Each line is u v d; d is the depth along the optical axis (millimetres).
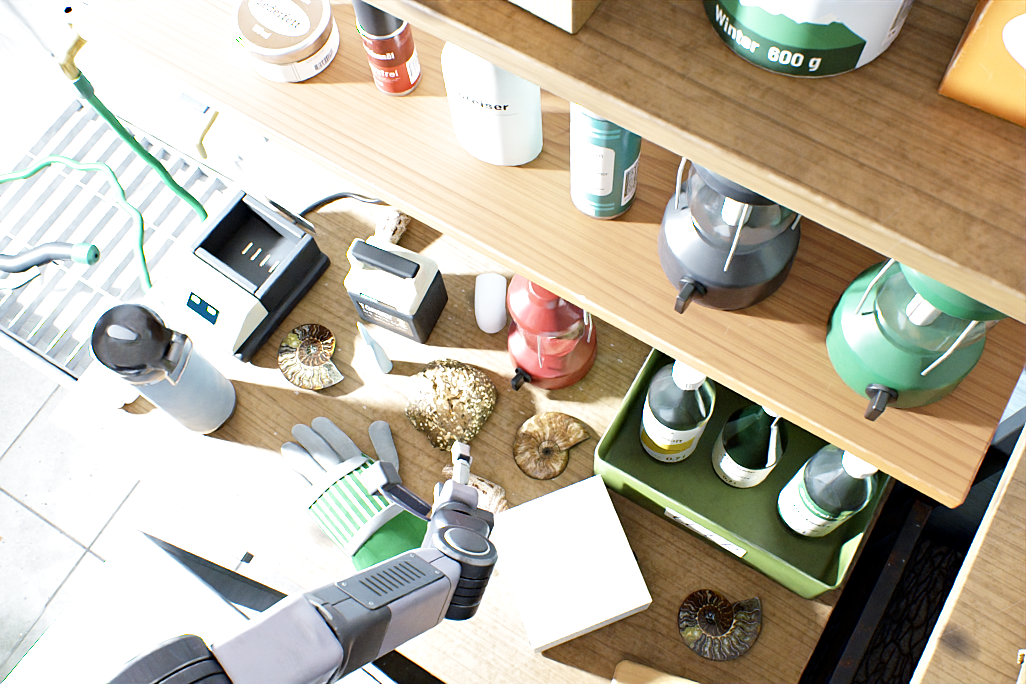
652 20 527
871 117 499
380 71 879
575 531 1088
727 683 1108
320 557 1179
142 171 1708
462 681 1120
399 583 710
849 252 834
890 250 487
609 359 1254
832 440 788
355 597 671
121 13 961
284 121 907
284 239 1304
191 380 1103
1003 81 473
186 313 1256
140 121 1706
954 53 502
